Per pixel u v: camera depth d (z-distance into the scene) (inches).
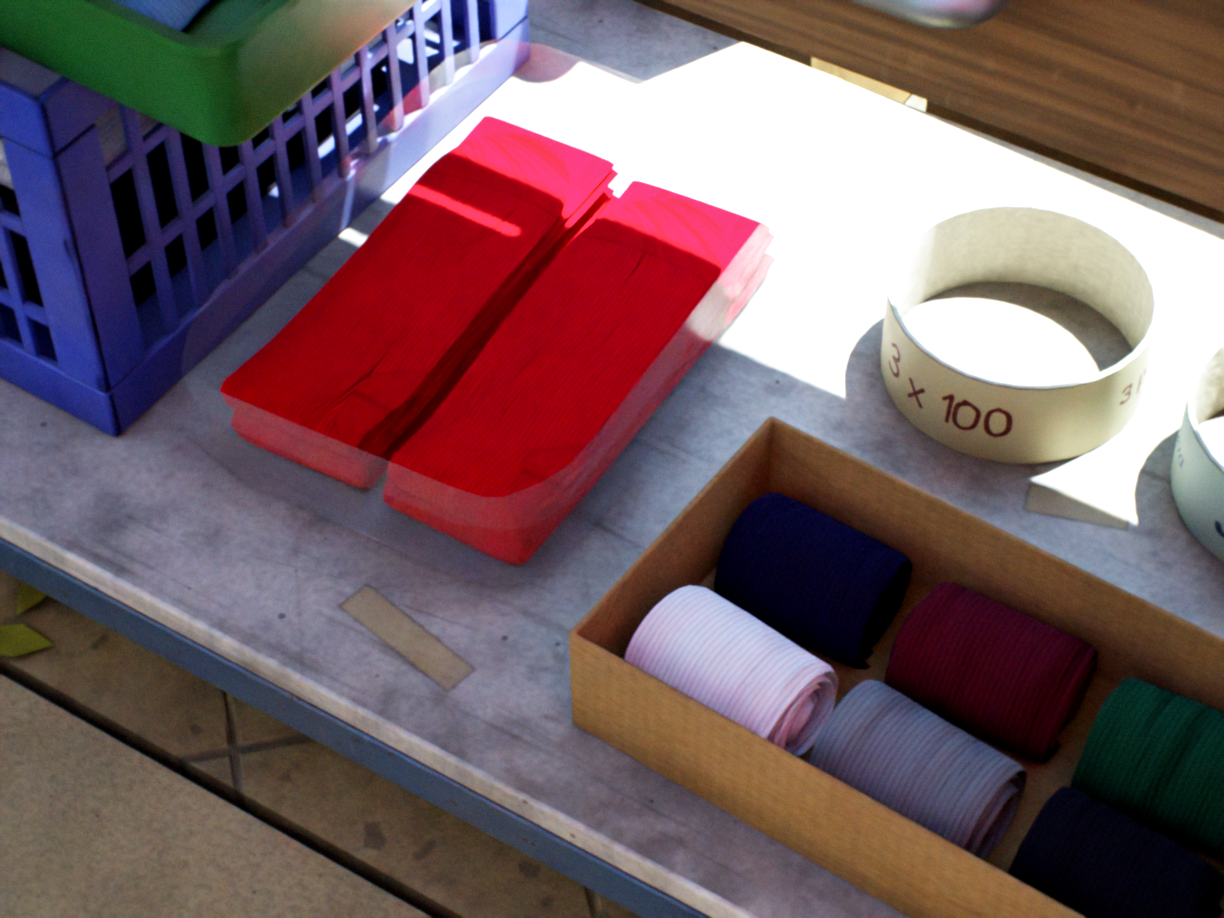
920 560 41.68
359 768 47.47
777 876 38.30
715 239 46.23
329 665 41.23
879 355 46.09
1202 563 42.53
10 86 39.34
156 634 42.84
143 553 42.97
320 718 41.40
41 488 44.04
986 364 45.89
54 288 42.51
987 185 49.34
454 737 40.19
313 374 43.78
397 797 47.00
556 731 40.25
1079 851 36.32
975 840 37.16
